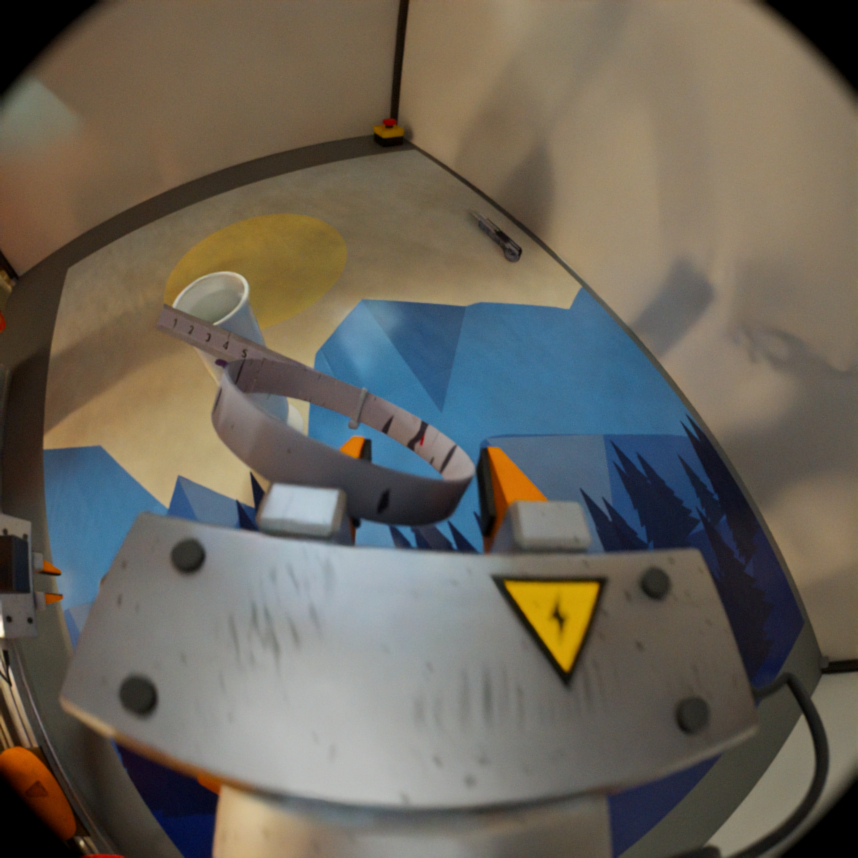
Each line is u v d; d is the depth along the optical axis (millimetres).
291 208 667
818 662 347
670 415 533
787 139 201
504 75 507
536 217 678
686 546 435
